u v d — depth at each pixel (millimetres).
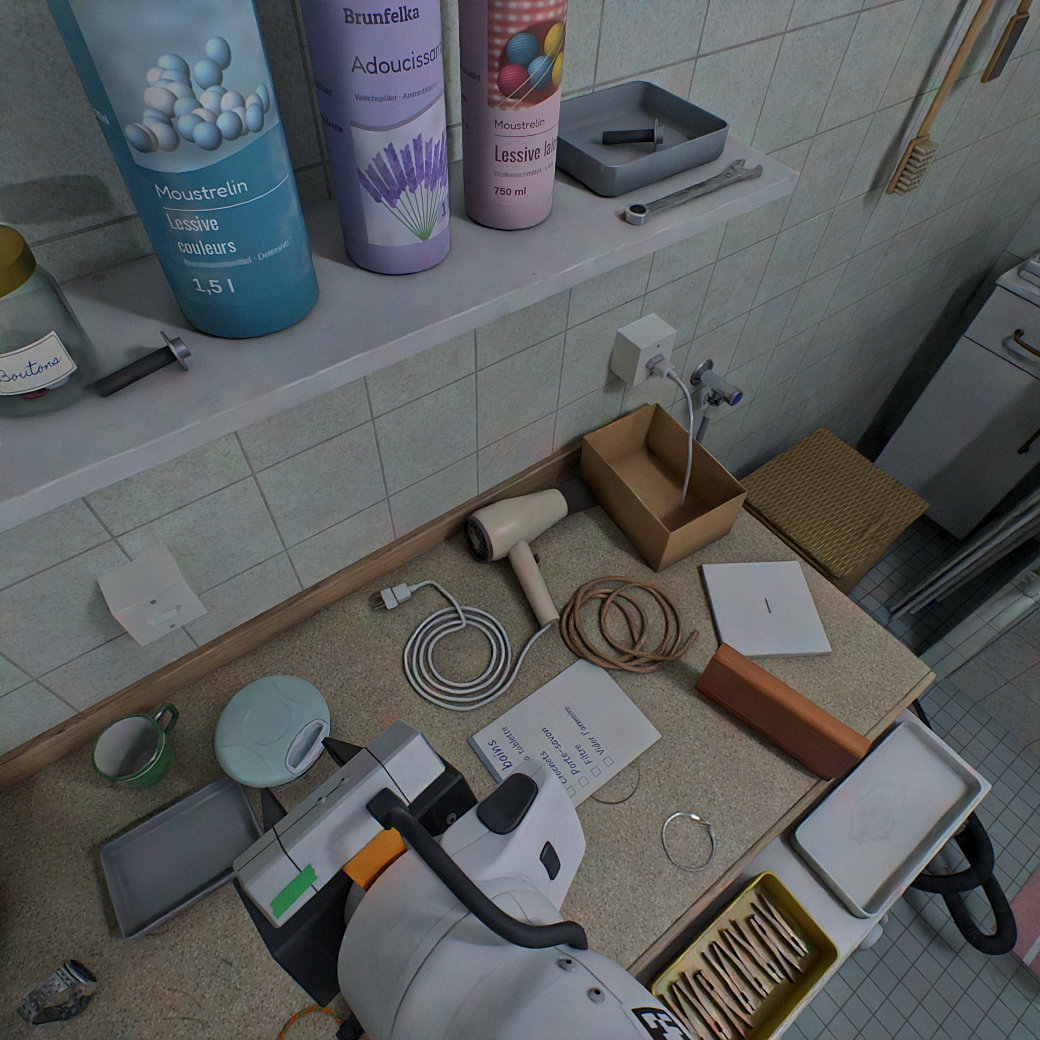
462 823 312
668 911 766
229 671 918
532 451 1073
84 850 780
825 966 750
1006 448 1863
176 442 418
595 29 634
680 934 795
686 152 618
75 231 484
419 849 249
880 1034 1430
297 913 311
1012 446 1848
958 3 971
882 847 859
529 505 1019
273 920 265
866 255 1362
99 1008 693
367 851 290
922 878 1435
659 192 614
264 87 376
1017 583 1587
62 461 395
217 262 417
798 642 965
